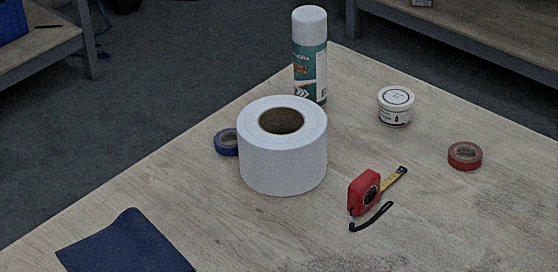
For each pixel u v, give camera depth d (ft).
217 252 4.236
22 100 10.443
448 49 11.031
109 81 10.708
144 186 4.668
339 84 5.406
